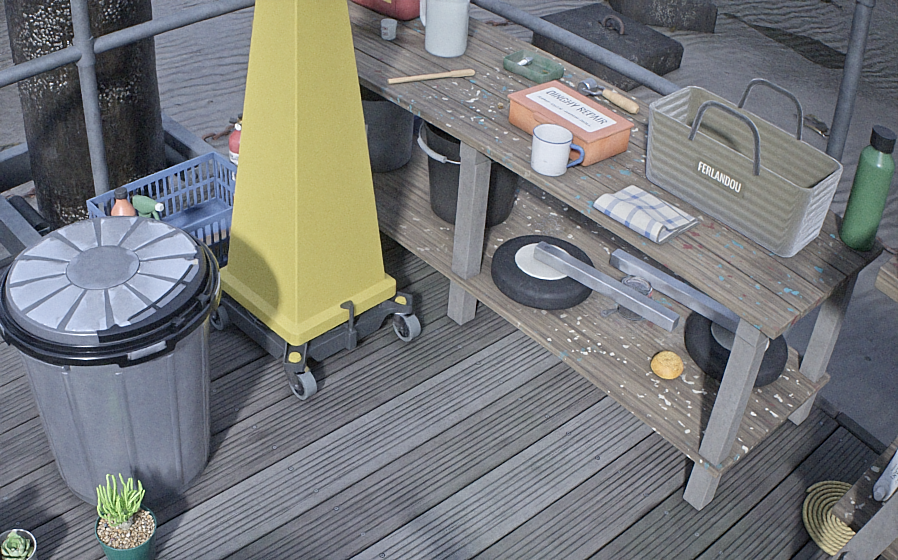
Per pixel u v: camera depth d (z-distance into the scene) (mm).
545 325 2326
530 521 2099
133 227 2019
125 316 1819
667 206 1970
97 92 2579
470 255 2406
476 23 2648
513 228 2605
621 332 2308
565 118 2113
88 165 2935
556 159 2037
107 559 2049
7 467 2230
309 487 2178
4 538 2000
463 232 2375
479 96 2326
